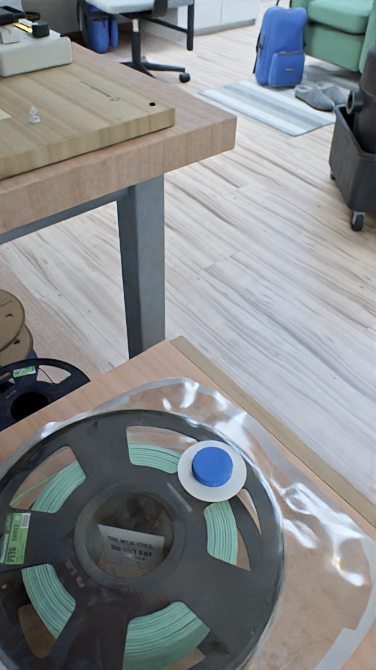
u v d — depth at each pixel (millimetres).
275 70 2679
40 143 389
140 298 623
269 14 2568
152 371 515
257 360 1342
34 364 818
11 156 376
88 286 1541
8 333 866
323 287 1566
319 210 1890
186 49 3318
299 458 453
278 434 471
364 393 1270
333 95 2608
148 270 603
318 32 2715
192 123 468
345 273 1620
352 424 1202
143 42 3416
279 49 2666
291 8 2617
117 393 493
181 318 1450
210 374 521
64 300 1493
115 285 1548
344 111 1894
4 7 525
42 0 3148
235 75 2963
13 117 425
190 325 1430
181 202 1904
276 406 1235
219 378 517
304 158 2198
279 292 1543
